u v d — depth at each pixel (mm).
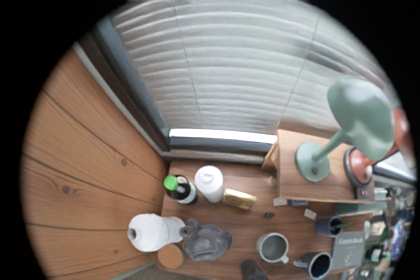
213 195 375
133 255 367
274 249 438
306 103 244
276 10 87
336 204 450
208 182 313
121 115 283
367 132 93
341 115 115
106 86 200
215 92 267
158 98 286
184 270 449
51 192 125
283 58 164
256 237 467
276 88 229
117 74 181
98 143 230
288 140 298
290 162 284
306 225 463
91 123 199
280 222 475
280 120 319
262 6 86
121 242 317
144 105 281
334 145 190
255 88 242
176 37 145
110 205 283
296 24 99
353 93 93
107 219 271
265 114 308
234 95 268
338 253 399
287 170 280
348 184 262
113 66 161
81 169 193
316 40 110
